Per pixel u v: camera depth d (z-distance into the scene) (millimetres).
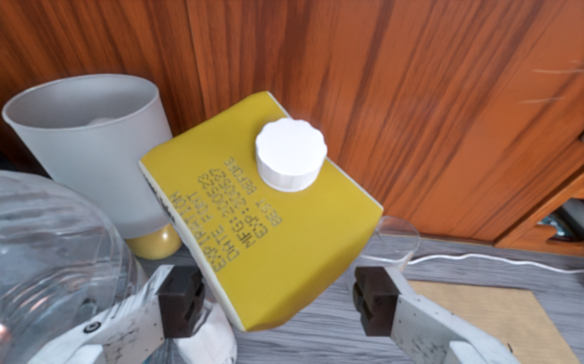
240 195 73
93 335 58
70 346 55
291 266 64
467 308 389
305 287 65
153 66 318
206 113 342
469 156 353
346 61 280
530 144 331
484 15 240
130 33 294
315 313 370
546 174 363
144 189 275
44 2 279
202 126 82
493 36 251
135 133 238
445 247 479
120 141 230
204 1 252
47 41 308
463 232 472
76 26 293
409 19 248
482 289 415
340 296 392
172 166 76
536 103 294
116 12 280
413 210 442
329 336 349
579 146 327
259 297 61
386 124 330
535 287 430
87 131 210
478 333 61
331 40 267
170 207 73
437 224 462
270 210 71
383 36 260
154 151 78
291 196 73
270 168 65
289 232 68
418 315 70
